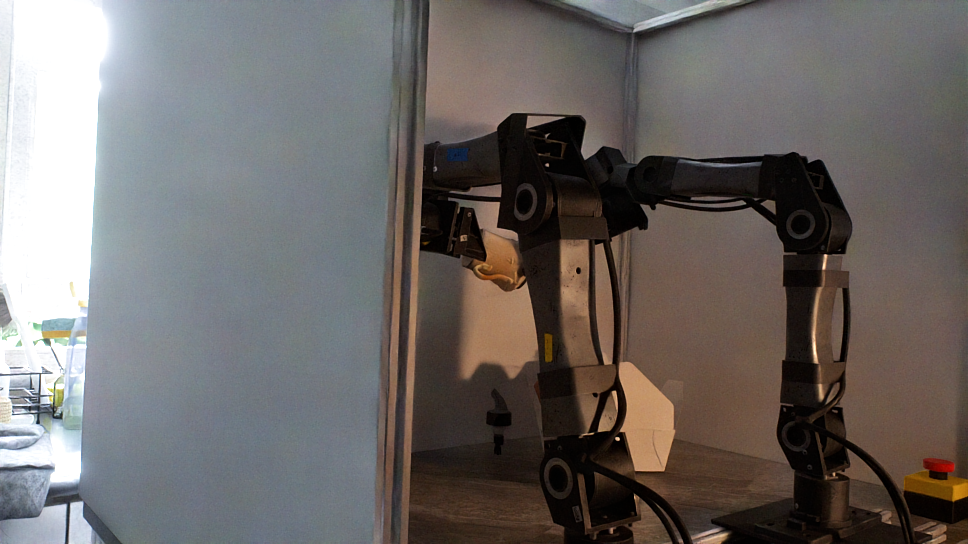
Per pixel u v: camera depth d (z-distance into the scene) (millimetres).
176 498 744
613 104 1739
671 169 1122
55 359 1705
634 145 1755
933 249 1254
